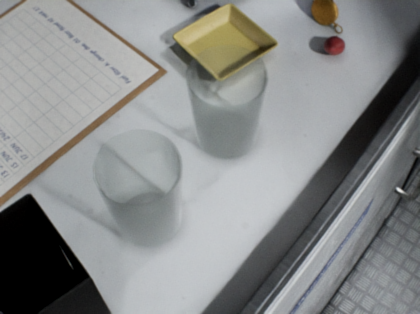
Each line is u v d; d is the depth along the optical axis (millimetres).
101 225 582
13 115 647
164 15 727
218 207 591
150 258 564
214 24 706
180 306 539
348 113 648
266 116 647
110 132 638
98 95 659
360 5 735
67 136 632
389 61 687
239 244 571
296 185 603
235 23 709
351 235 799
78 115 646
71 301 403
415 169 1122
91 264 560
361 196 657
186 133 636
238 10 702
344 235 726
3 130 637
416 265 1445
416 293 1407
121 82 668
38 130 636
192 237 575
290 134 635
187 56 692
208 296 544
